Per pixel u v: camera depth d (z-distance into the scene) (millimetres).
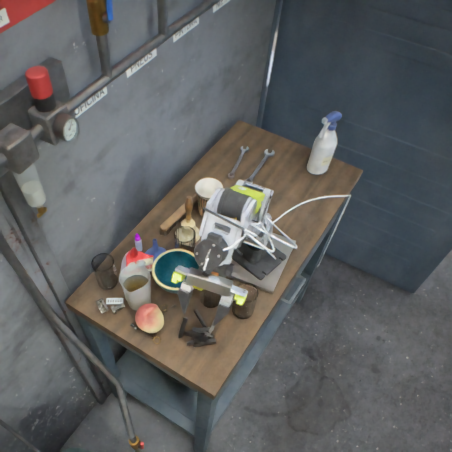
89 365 1598
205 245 734
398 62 1409
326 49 1504
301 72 1622
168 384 1712
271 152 1503
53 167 945
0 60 699
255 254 1196
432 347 2062
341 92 1599
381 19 1336
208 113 1444
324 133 1324
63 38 785
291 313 2160
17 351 1190
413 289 2180
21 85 734
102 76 829
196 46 1173
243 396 1948
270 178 1438
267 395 1950
